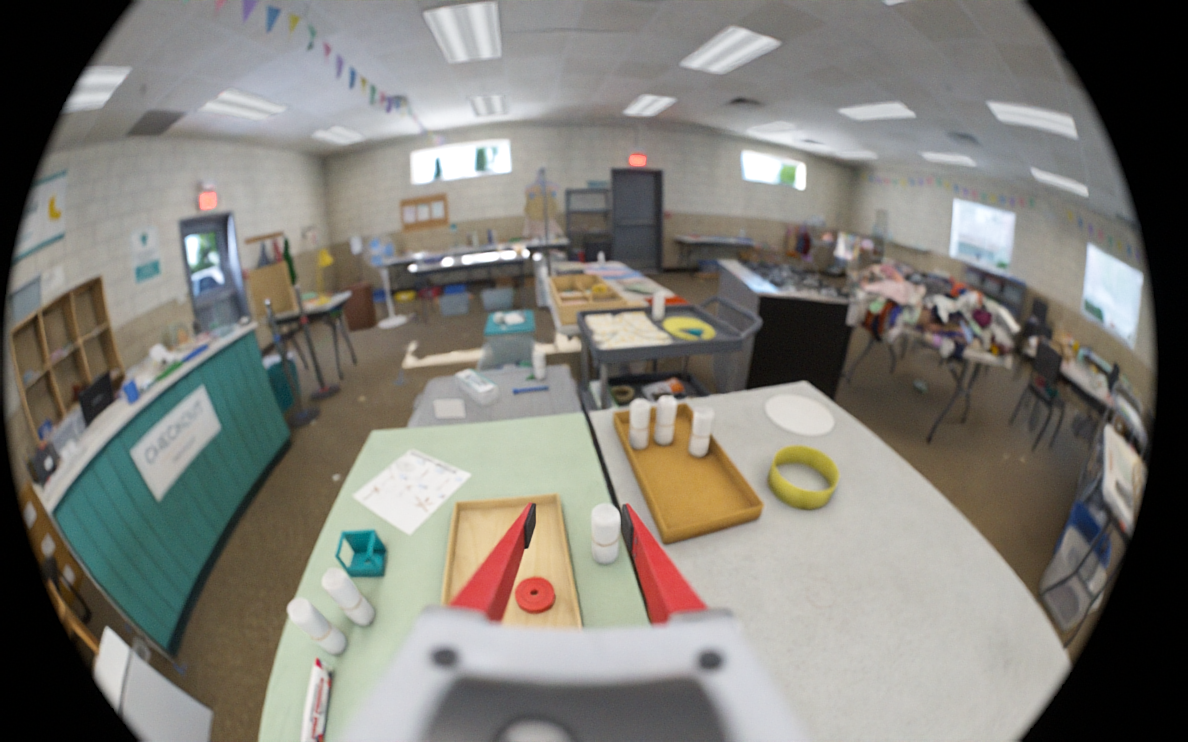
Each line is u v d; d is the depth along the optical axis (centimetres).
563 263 319.9
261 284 235.1
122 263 112.6
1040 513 68.0
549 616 43.4
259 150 302.1
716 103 409.7
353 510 61.1
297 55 144.5
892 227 566.0
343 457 187.6
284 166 373.4
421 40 197.3
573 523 61.0
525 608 43.3
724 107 423.4
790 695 27.1
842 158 590.8
